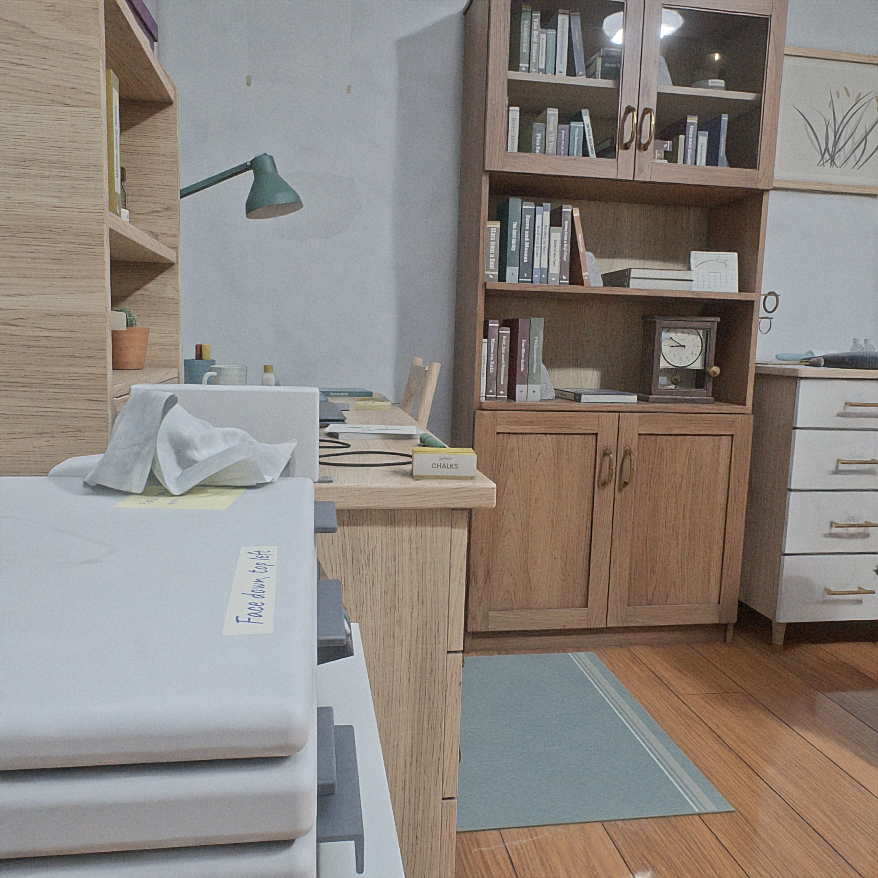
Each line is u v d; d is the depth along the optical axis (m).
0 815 0.239
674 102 2.239
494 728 1.825
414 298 2.423
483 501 0.895
